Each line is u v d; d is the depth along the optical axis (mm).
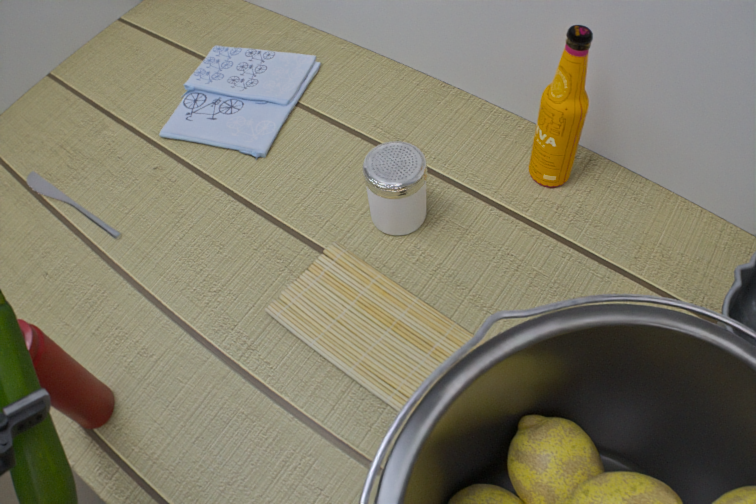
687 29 590
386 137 798
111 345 612
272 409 593
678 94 660
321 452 573
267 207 727
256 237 703
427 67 857
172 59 874
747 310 677
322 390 608
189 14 940
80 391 507
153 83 842
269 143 769
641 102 699
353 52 890
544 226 735
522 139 810
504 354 396
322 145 785
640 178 787
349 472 565
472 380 386
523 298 681
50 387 464
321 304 652
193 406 586
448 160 782
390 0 791
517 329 406
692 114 669
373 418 597
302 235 708
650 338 425
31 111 806
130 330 625
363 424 592
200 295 656
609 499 393
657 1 585
